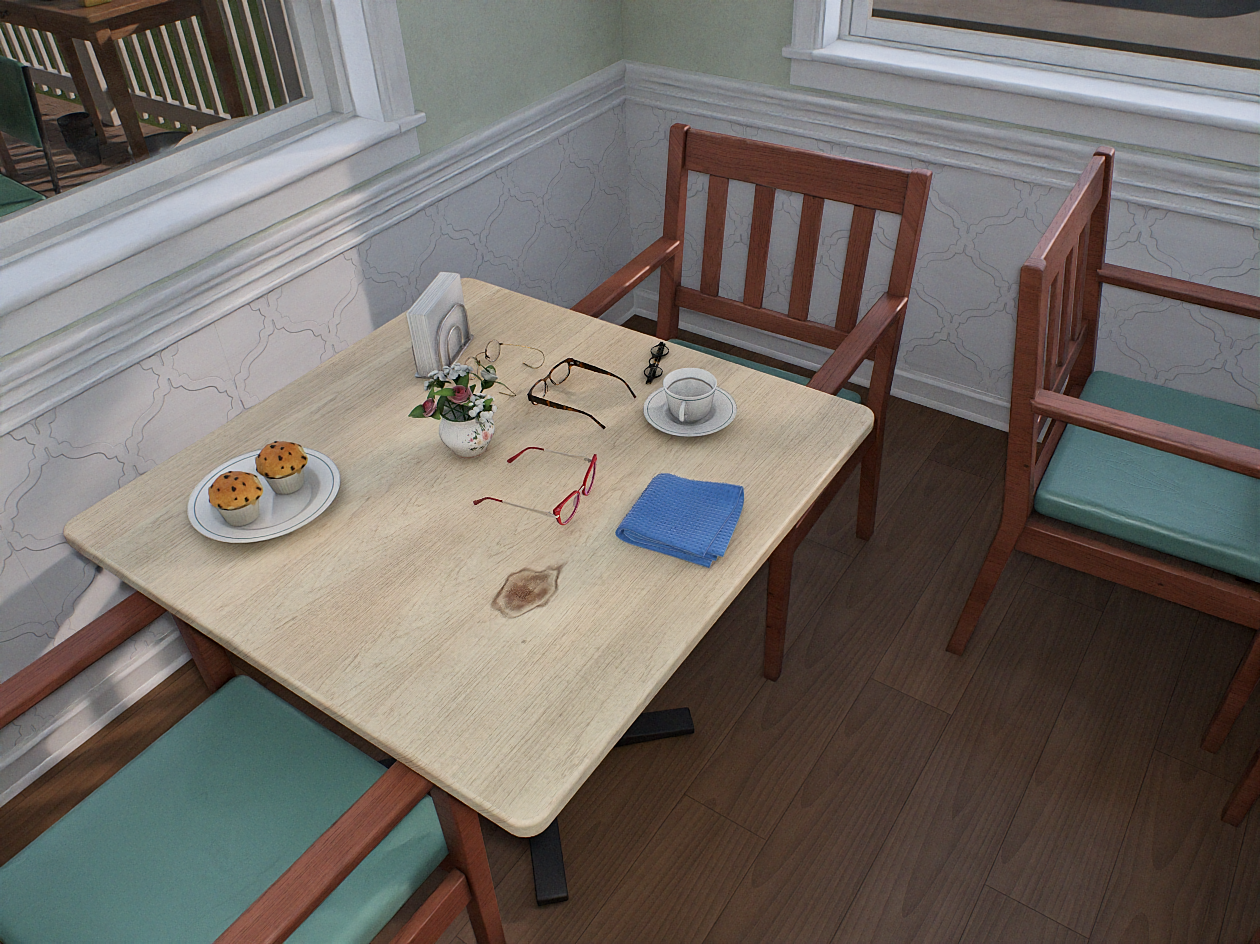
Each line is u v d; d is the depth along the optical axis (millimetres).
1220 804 1861
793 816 1878
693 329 3225
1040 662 2138
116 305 1826
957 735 2003
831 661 2162
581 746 1137
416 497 1489
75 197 1832
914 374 2848
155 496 1514
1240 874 1754
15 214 1766
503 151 2544
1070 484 1879
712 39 2647
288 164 2032
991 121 2351
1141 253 2315
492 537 1414
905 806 1885
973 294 2614
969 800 1890
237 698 1560
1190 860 1779
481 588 1337
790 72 2573
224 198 1912
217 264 1944
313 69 2162
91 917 1290
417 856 1345
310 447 1595
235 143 2066
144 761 1475
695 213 2985
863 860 1804
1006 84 2255
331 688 1215
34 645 1915
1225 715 1881
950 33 2395
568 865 1819
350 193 2179
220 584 1361
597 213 2986
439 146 2363
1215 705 2034
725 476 1499
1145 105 2118
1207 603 1774
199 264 1939
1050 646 2171
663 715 2028
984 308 2617
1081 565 1870
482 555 1386
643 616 1287
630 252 3210
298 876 1095
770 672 2114
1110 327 2452
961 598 2290
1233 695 1846
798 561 2403
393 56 2139
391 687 1213
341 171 2129
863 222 2007
